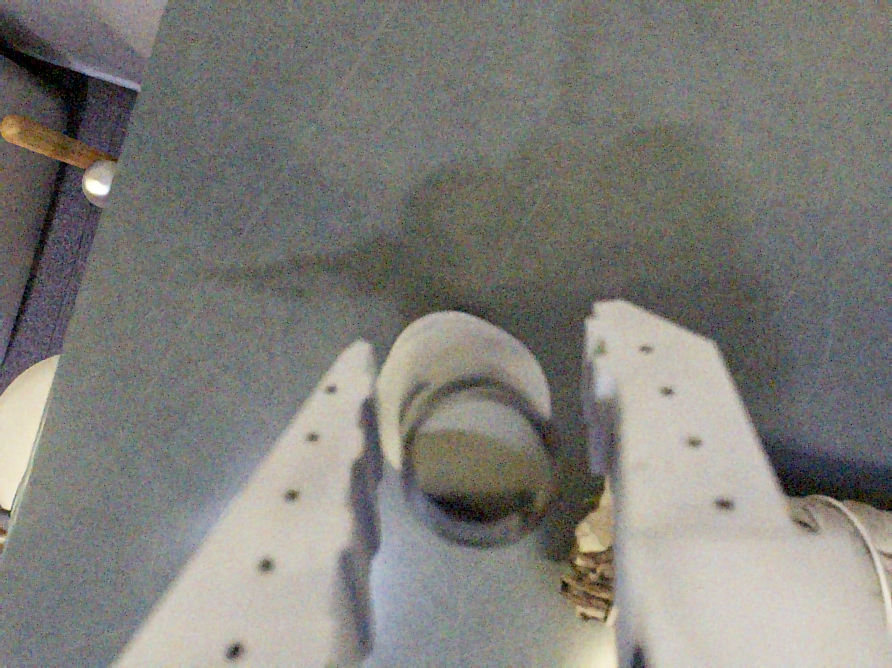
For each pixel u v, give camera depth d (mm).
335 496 87
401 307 197
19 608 199
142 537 198
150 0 507
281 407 197
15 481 720
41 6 636
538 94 194
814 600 59
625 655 77
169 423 197
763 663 55
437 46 193
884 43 196
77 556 198
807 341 200
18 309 982
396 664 202
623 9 194
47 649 199
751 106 196
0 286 913
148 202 194
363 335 197
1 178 835
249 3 191
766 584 60
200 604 75
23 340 991
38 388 720
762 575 61
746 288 199
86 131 978
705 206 197
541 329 198
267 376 197
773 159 197
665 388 98
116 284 195
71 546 198
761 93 196
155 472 197
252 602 75
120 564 199
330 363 197
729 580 61
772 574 61
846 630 57
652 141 196
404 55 193
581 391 199
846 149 197
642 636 68
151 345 196
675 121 196
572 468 200
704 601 59
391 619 201
